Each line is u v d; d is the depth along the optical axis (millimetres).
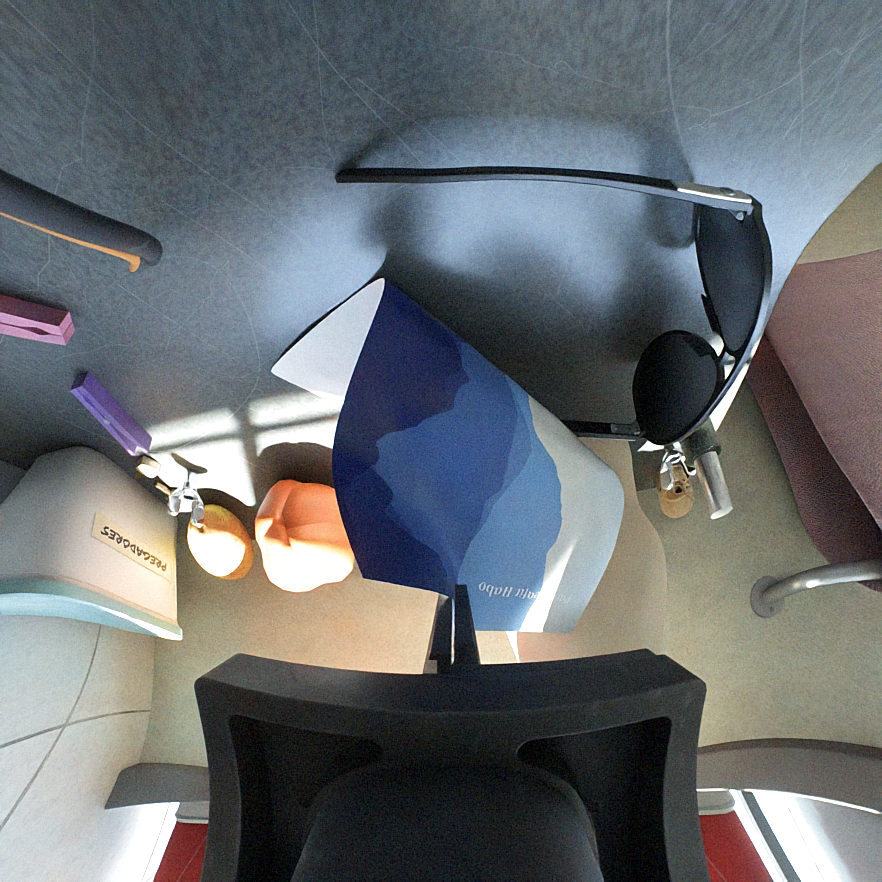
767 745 250
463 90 105
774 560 339
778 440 374
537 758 66
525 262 171
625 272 174
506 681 77
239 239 147
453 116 114
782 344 351
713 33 93
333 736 76
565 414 264
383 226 153
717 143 115
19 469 275
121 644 346
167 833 348
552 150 126
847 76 105
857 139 118
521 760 63
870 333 337
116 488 268
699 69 98
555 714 63
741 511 377
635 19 89
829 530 312
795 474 350
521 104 110
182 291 163
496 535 185
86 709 294
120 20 86
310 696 67
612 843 70
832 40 99
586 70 98
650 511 401
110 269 141
